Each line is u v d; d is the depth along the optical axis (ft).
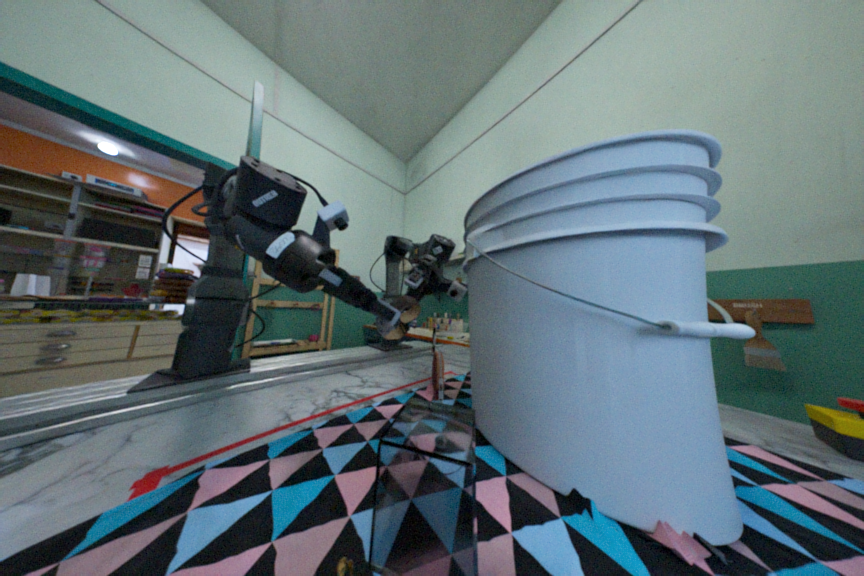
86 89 4.428
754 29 3.220
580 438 0.649
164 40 5.095
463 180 6.811
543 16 5.306
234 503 0.623
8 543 0.611
